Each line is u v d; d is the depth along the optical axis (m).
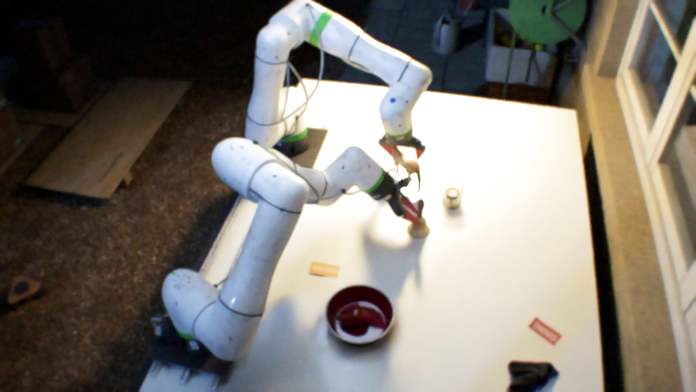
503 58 3.442
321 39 1.763
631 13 2.212
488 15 4.152
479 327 1.639
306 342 1.617
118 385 2.310
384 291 1.746
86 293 2.667
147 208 3.099
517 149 2.240
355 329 1.642
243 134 3.585
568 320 1.644
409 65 1.736
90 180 3.143
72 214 3.084
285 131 2.044
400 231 1.929
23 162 3.446
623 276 1.646
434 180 2.115
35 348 2.438
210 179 3.268
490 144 2.266
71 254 2.860
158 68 4.230
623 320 1.584
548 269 1.790
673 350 1.435
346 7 4.907
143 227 2.995
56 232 2.983
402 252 1.860
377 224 1.956
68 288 2.691
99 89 4.003
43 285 2.705
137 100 3.738
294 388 1.510
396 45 4.378
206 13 4.926
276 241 1.284
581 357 1.550
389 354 1.582
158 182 3.263
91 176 3.169
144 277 2.743
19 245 2.914
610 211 1.877
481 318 1.662
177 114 3.762
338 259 1.844
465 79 3.996
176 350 1.571
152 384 1.518
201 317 1.374
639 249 1.705
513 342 1.597
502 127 2.349
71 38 4.697
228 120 3.702
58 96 3.693
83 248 2.893
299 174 1.440
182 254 2.855
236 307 1.313
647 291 1.585
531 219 1.955
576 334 1.607
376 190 1.738
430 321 1.660
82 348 2.443
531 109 2.442
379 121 2.394
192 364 1.537
